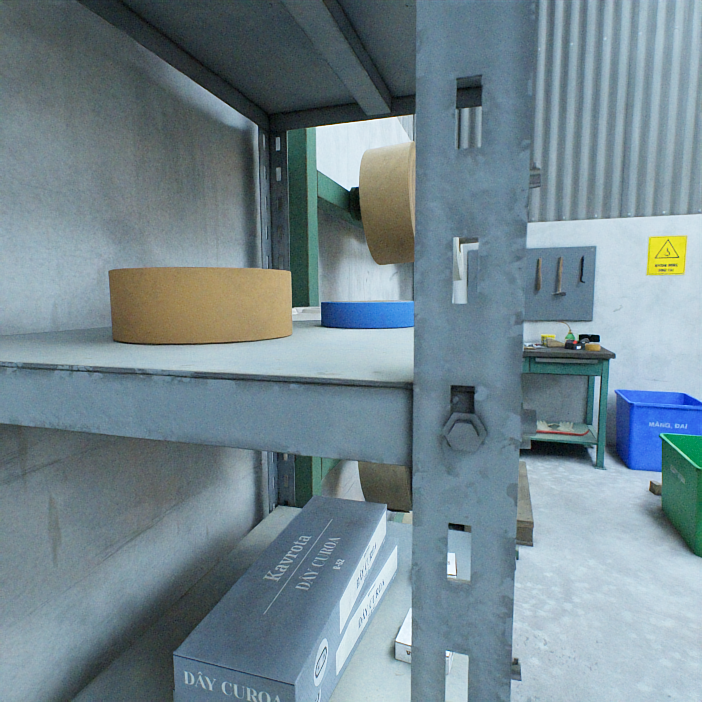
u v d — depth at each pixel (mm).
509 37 145
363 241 1459
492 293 155
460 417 161
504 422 158
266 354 250
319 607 441
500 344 156
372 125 1518
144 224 572
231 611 436
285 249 821
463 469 164
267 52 595
